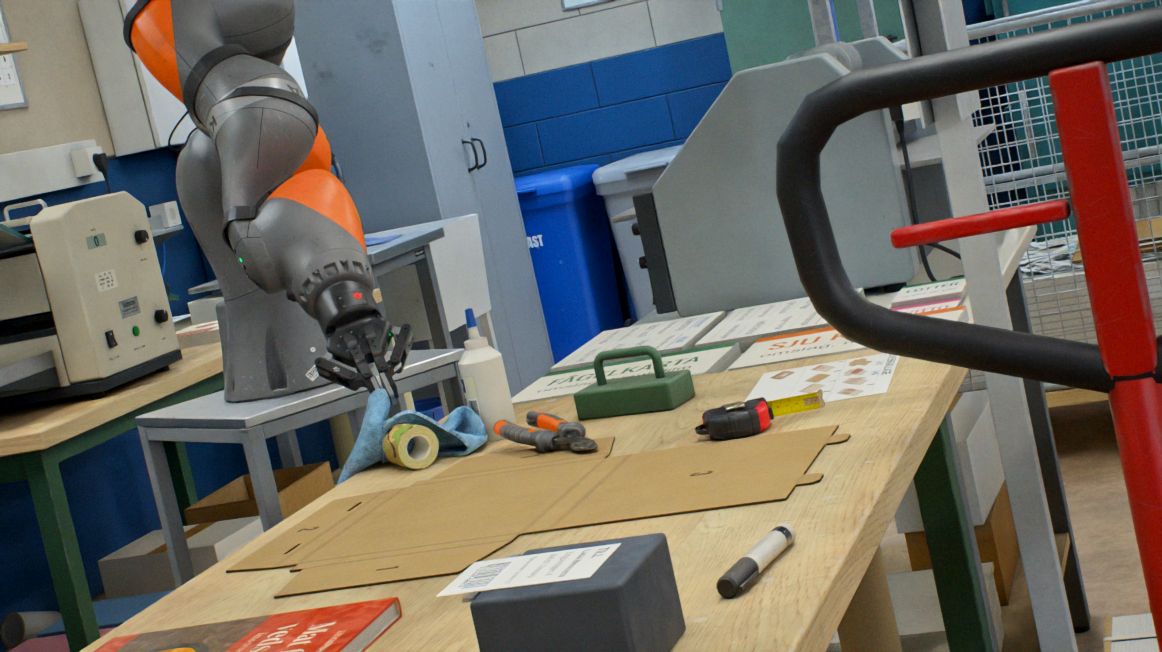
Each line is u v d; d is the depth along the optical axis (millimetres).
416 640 1483
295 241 2361
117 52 5486
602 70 7989
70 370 3936
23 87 5175
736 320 2927
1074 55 1104
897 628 2694
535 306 7395
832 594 1403
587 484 1895
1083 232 1119
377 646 1491
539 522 1776
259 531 4541
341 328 2314
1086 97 1105
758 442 1919
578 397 2262
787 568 1459
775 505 1661
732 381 2314
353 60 6656
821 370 2257
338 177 6346
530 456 2102
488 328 6528
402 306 6077
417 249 5788
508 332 7079
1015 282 3566
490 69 8139
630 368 2703
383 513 1970
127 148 5532
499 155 7300
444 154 6782
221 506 4780
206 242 2952
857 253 3022
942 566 2272
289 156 2484
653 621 1288
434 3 6935
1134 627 2640
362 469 2261
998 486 3431
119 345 3995
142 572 4435
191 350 4533
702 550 1564
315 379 2927
